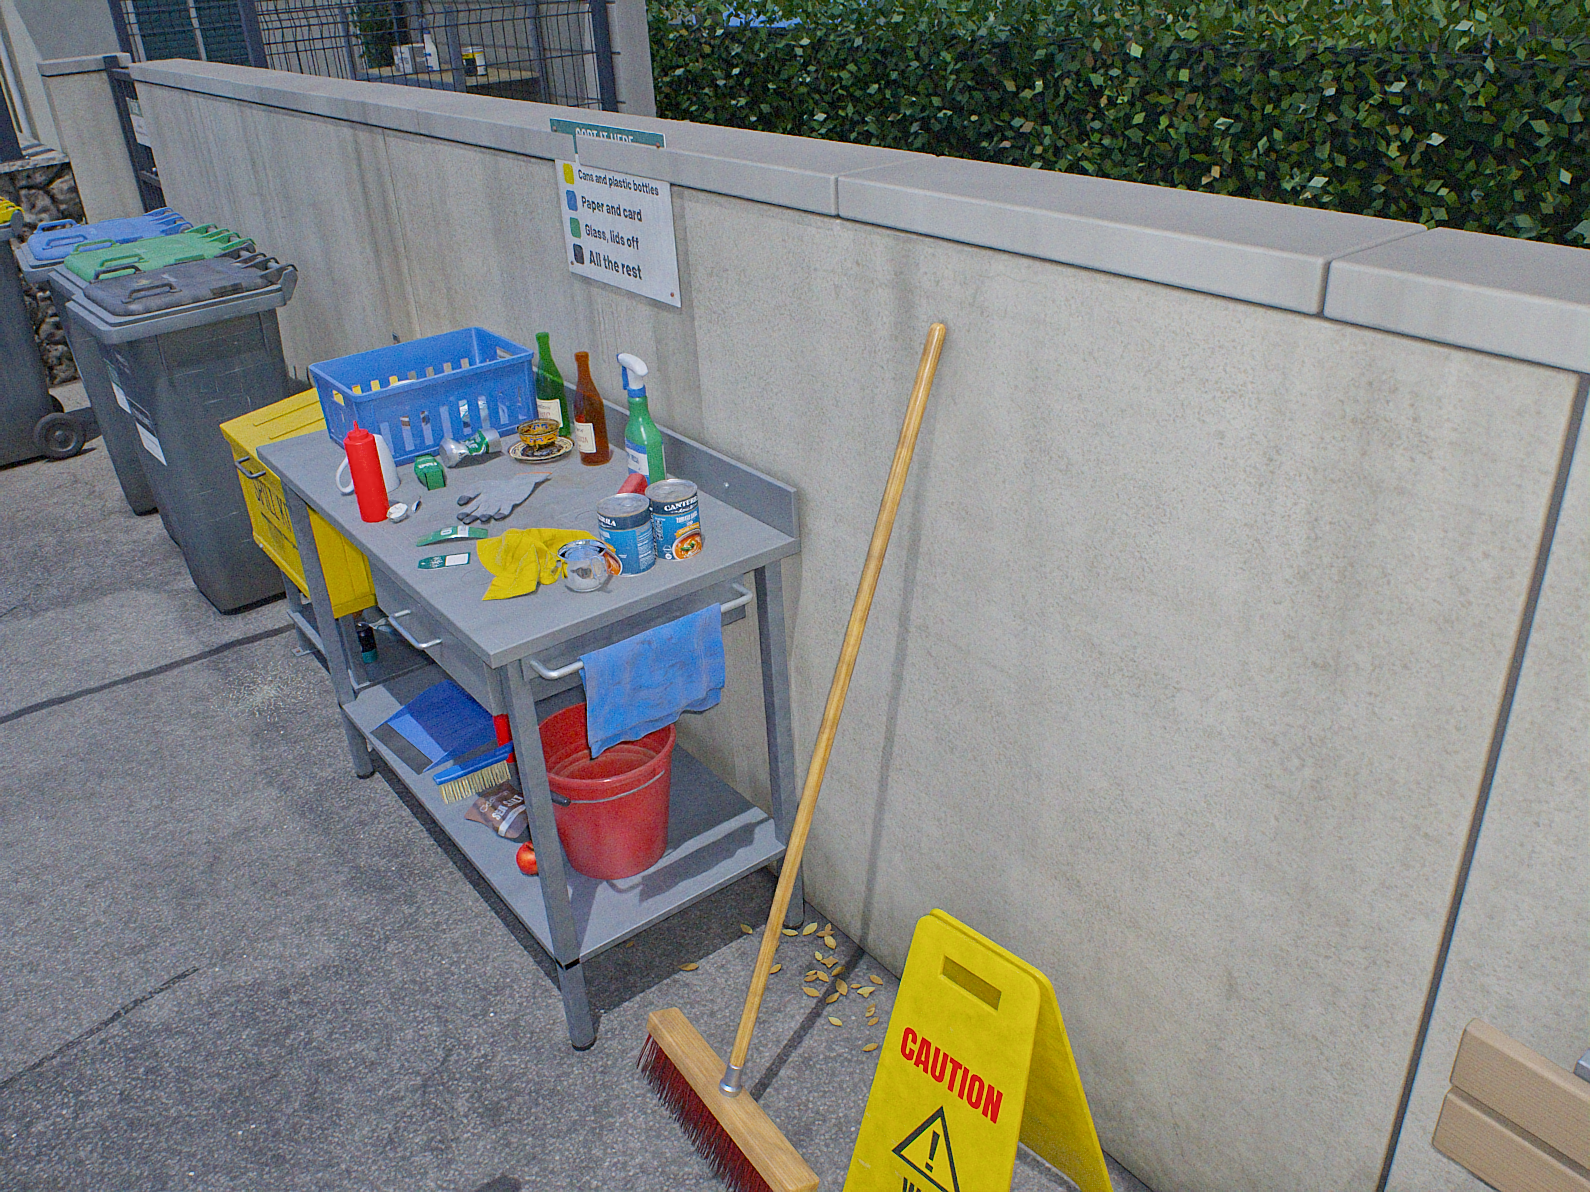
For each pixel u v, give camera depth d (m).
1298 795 1.510
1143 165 4.505
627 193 2.299
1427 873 1.397
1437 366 1.204
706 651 2.075
